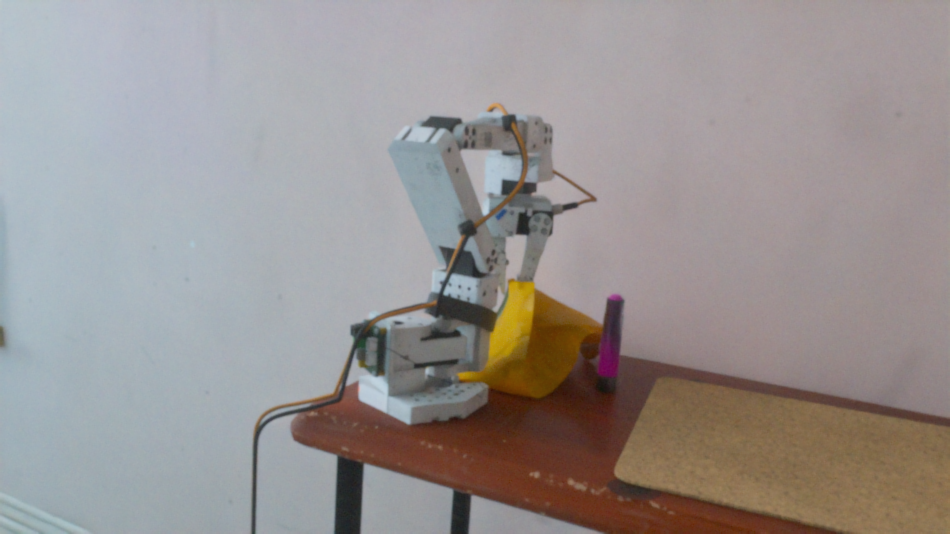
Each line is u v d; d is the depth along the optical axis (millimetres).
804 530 498
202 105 1150
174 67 1166
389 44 984
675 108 828
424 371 651
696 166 826
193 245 1197
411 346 637
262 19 1075
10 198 1400
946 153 719
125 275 1281
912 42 720
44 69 1308
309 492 1152
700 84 813
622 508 523
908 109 728
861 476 578
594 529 526
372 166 1021
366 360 626
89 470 1396
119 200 1264
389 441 600
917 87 723
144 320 1274
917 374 754
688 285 846
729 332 832
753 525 499
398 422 626
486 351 693
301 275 1103
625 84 850
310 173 1072
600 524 524
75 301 1352
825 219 774
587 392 728
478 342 683
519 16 897
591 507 529
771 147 788
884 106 737
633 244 869
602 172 875
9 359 1467
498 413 660
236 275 1163
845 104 752
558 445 602
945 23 706
